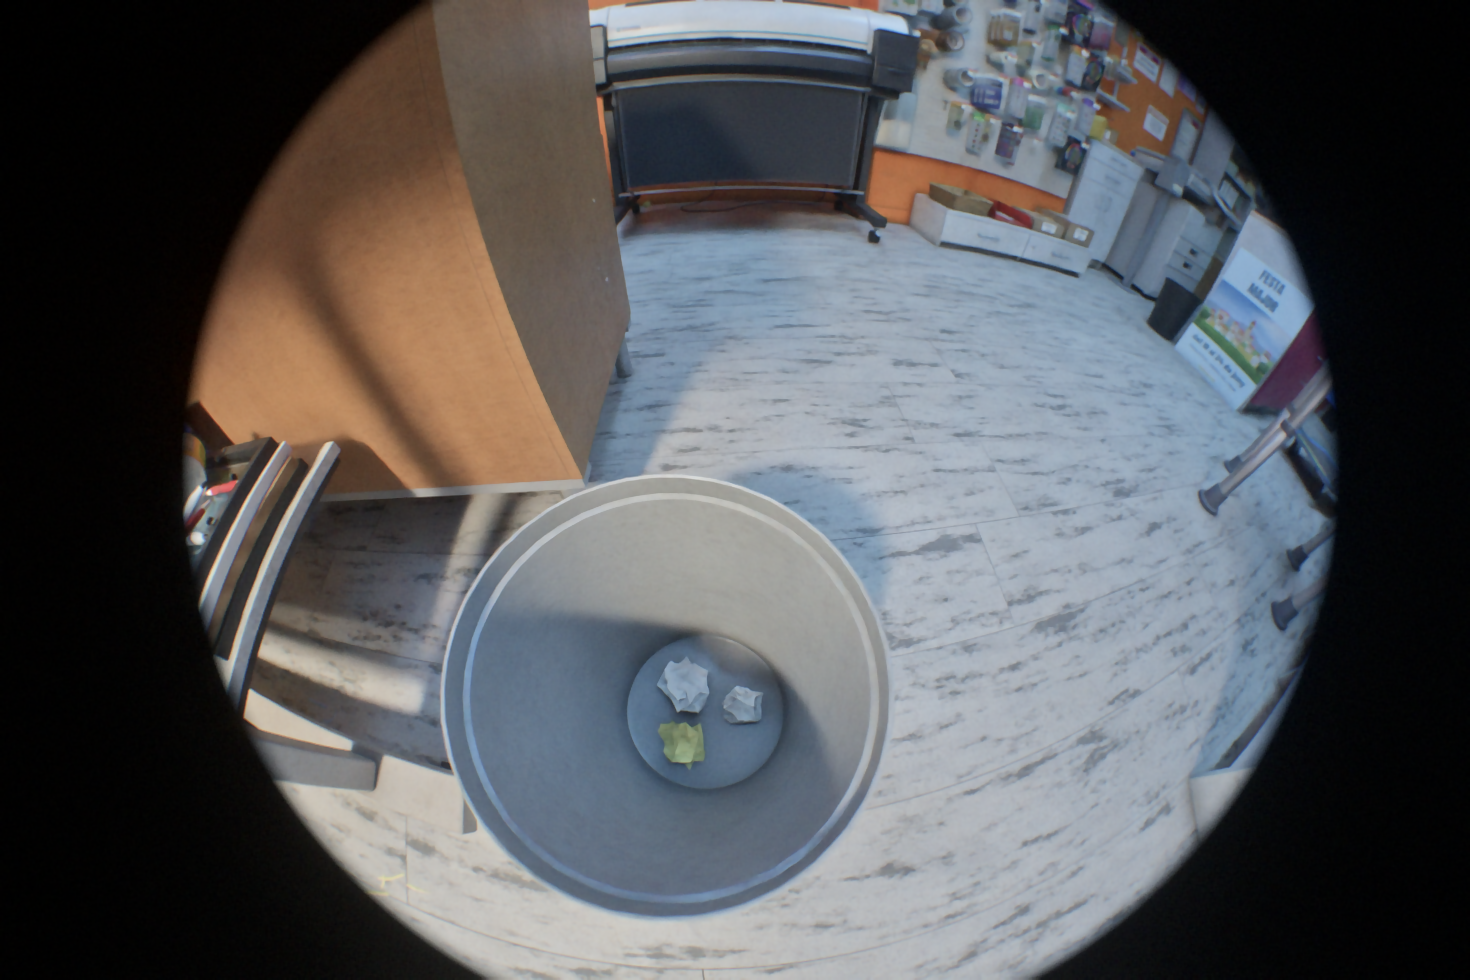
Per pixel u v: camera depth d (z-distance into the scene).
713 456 0.689
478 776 0.145
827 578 0.249
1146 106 1.173
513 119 0.222
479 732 0.168
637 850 0.170
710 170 1.253
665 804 0.278
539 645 0.266
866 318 1.042
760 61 0.923
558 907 0.236
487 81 0.168
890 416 0.773
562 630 0.295
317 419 0.311
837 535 0.592
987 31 0.930
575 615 0.307
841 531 0.597
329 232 0.169
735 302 1.074
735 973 0.203
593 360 0.518
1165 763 0.299
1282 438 0.395
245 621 0.149
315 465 0.278
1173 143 1.306
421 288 0.242
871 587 0.537
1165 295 1.250
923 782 0.360
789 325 0.992
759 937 0.238
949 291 1.238
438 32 0.096
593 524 0.275
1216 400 1.016
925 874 0.280
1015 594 0.522
